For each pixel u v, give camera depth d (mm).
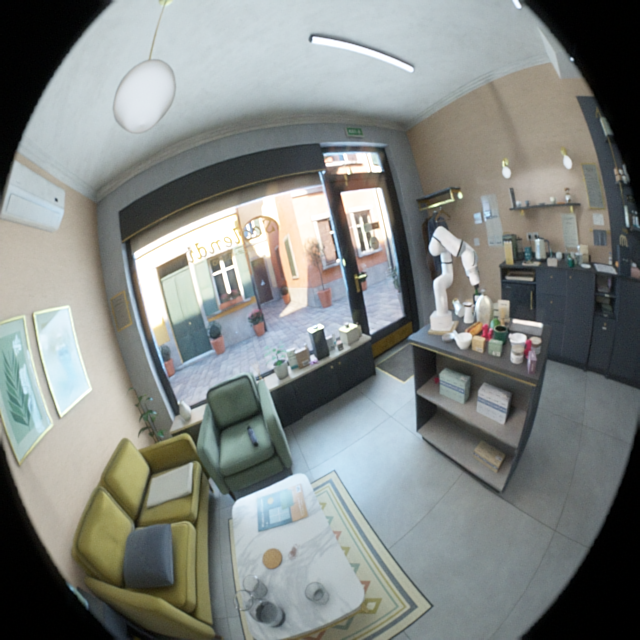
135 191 1467
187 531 764
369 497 1204
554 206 1016
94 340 1137
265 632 302
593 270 557
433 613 359
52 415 404
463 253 940
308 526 770
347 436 1837
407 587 563
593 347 624
